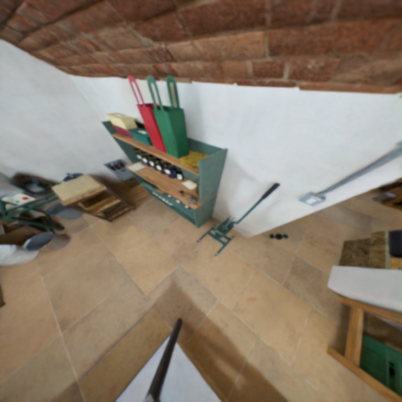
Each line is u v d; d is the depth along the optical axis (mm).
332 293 1243
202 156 740
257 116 483
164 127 633
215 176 825
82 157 1726
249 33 275
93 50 580
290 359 956
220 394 850
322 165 475
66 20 442
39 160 1458
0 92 1032
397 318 839
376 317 1123
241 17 250
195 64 423
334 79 301
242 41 294
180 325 1015
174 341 820
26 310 1138
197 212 1127
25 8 448
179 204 1483
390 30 195
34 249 1370
